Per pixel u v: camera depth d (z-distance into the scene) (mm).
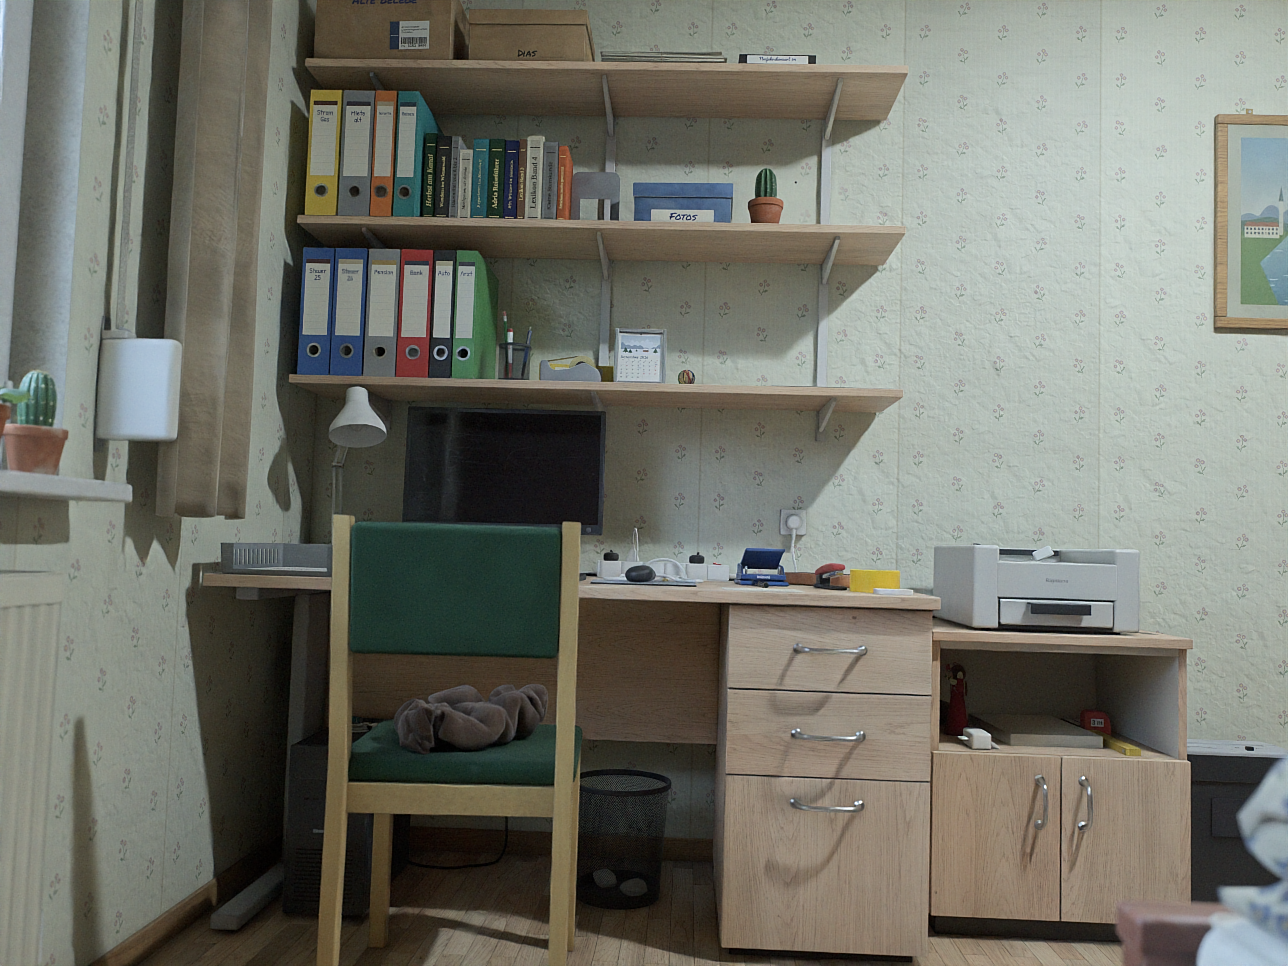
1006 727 2457
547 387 2552
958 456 2803
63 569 1735
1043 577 2318
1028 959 2155
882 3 2887
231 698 2395
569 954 2107
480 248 2781
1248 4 2848
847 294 2842
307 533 2845
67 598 1749
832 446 2818
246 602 2462
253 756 2528
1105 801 2249
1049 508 2786
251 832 2529
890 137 2864
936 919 2286
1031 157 2845
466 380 2560
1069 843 2246
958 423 2809
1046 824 2214
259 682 2551
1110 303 2813
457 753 1842
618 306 2864
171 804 2127
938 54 2873
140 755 1999
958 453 2804
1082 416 2797
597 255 2814
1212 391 2788
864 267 2845
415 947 2118
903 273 2839
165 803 2102
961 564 2428
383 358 2573
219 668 2329
